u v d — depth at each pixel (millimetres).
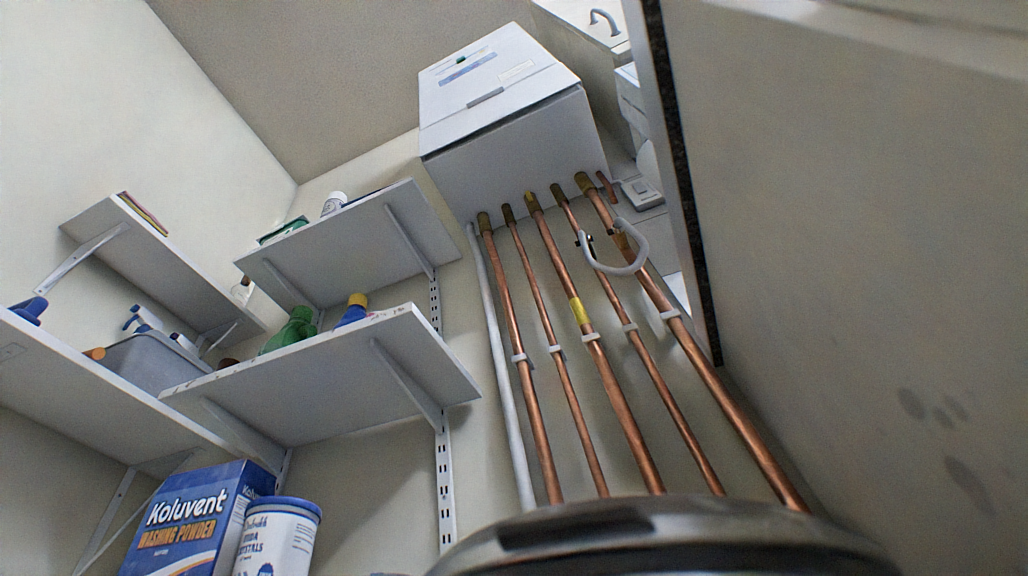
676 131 383
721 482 507
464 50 1430
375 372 693
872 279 225
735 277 409
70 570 778
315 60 1752
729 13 244
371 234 1008
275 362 682
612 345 701
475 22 1651
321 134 1955
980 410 193
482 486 637
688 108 349
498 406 720
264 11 1642
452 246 1025
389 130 1936
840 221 229
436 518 636
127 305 1079
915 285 198
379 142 1974
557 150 938
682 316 679
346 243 1026
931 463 244
